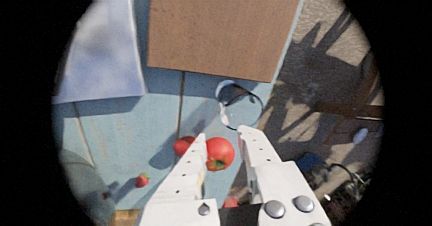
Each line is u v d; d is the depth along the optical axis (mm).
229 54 160
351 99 1522
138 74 149
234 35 151
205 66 161
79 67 128
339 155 2235
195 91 195
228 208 52
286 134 1517
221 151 210
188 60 153
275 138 1504
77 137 184
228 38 151
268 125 1373
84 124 178
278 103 1259
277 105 1268
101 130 189
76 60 124
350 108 1051
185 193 62
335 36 1042
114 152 214
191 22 135
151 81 174
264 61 175
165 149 235
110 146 206
